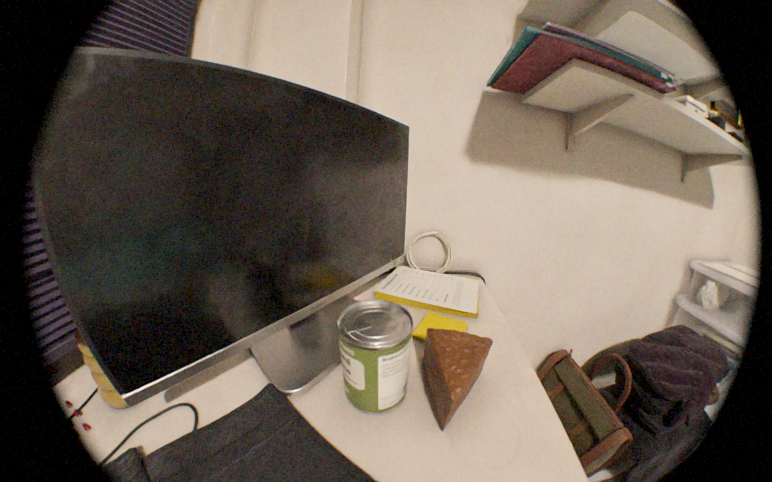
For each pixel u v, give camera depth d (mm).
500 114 469
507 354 282
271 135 201
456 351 215
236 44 336
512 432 166
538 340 634
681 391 234
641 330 578
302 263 270
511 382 232
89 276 82
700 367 235
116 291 100
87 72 53
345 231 329
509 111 463
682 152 382
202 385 192
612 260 526
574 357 642
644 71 186
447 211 555
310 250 278
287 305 258
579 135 449
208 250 168
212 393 186
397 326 200
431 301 405
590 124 367
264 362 240
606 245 517
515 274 580
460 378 179
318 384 232
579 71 242
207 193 160
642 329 577
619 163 446
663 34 203
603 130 431
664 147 396
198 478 94
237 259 195
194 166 145
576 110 397
